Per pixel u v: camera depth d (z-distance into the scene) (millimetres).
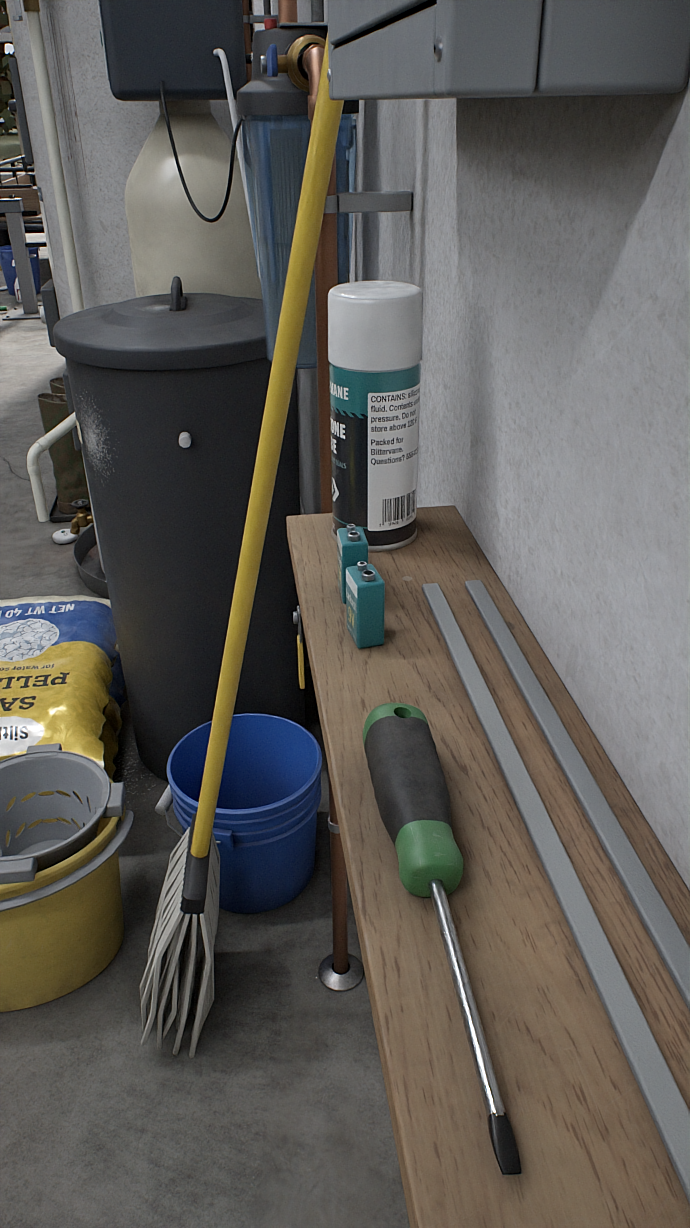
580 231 432
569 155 439
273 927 1392
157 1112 1139
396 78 394
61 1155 1094
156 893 1455
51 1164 1085
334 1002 1274
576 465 460
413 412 614
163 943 1089
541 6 306
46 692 1550
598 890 371
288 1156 1089
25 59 1794
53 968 1249
